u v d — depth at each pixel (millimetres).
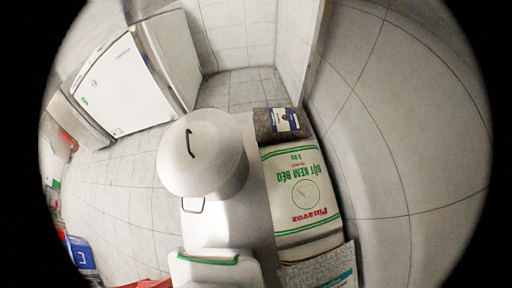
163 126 888
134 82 461
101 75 268
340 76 377
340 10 230
